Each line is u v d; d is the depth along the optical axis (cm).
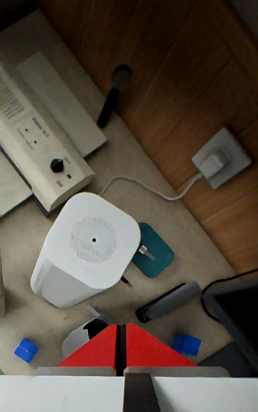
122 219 35.3
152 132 58.4
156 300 60.3
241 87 41.5
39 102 52.8
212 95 45.2
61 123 57.0
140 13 46.1
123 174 61.5
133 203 61.5
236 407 5.2
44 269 39.1
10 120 51.3
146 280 61.1
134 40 49.6
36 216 59.3
